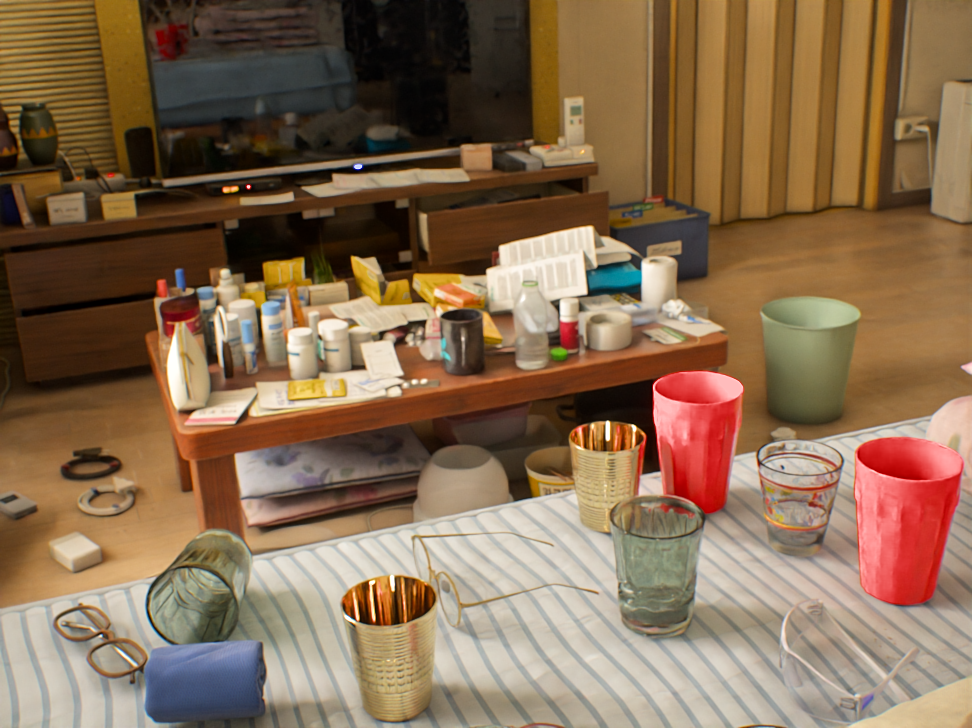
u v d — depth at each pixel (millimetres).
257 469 2431
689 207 3871
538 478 2350
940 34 4382
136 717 965
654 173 4153
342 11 3221
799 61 4322
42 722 963
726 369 3094
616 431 1232
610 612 1078
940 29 4375
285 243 3545
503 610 1088
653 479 1317
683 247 3776
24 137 3093
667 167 4163
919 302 3526
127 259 3088
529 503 1274
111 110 3348
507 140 3499
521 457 2655
